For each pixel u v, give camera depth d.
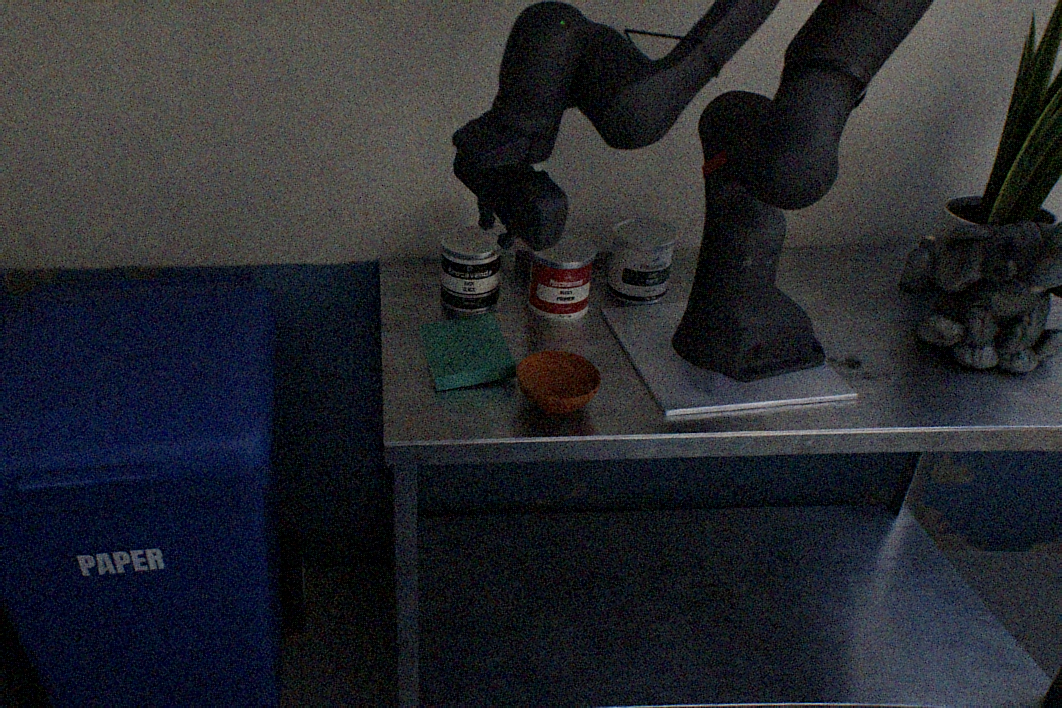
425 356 1.384
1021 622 2.003
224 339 1.391
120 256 1.664
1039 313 1.306
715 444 1.226
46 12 1.426
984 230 1.312
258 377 1.322
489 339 1.358
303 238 1.657
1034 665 1.684
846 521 1.974
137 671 1.491
